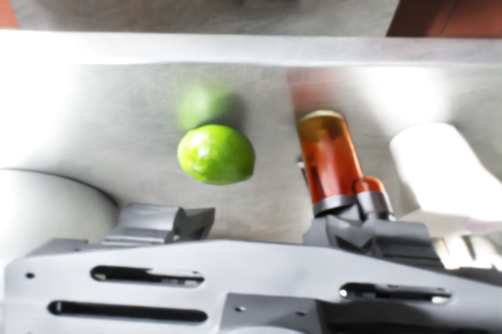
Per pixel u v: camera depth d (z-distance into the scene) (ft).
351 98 1.173
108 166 1.370
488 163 1.481
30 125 1.190
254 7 3.276
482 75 1.129
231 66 1.055
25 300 0.478
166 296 0.474
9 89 1.076
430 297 0.560
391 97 1.179
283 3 3.262
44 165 1.346
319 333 0.400
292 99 1.163
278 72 1.080
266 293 0.470
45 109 1.142
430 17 4.192
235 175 1.139
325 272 0.464
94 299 0.476
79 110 1.152
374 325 0.527
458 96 1.191
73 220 1.308
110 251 0.465
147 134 1.250
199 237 0.755
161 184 1.474
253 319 0.417
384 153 1.397
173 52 1.056
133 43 1.070
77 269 0.470
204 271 0.467
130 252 0.465
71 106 1.138
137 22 3.328
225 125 1.237
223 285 0.470
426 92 1.170
